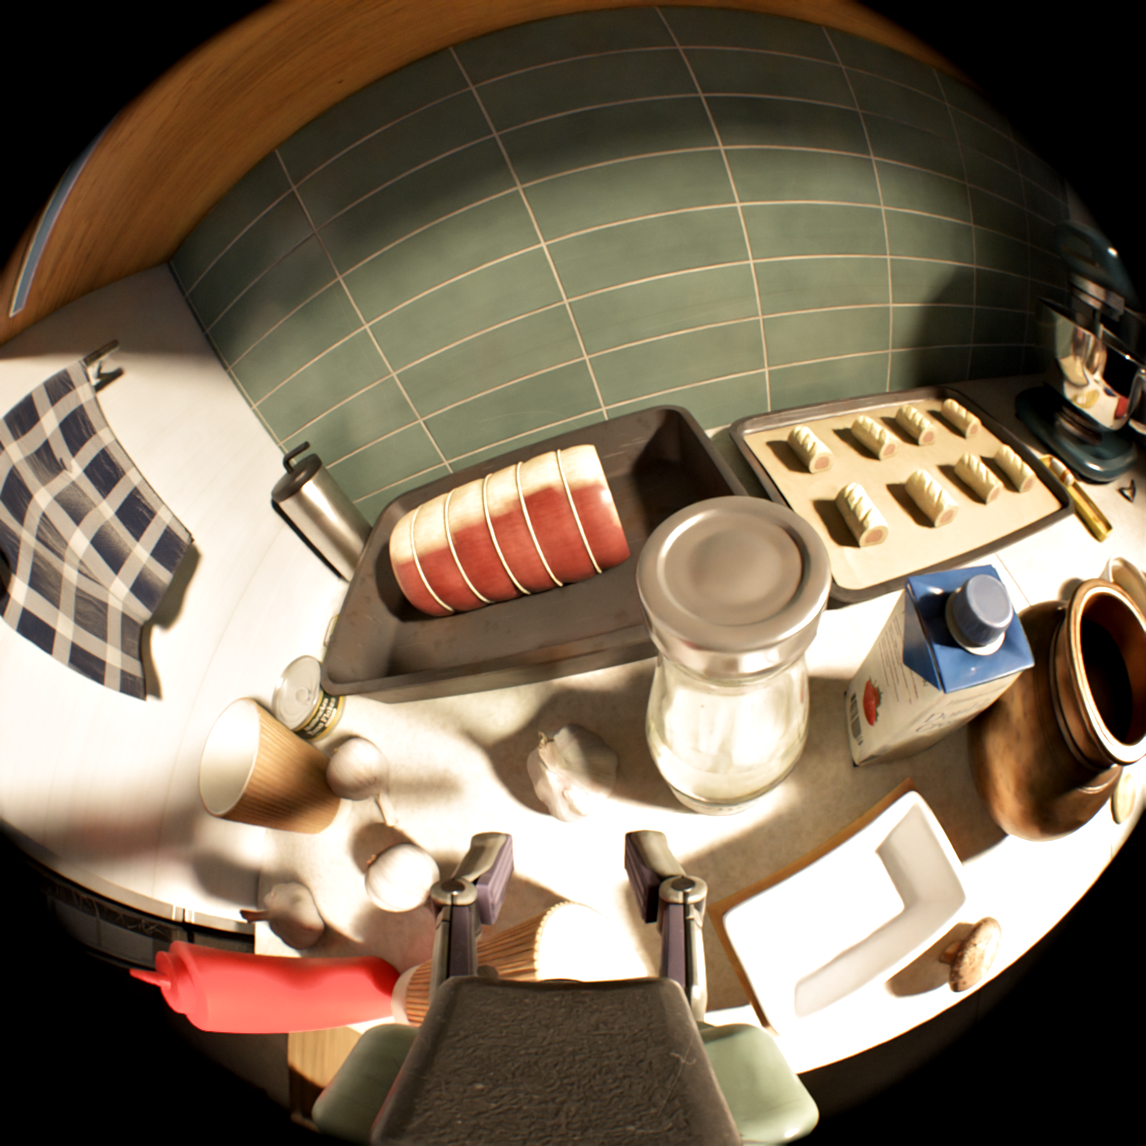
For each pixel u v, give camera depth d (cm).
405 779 26.2
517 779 24.0
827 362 36.4
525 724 26.9
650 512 37.4
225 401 33.2
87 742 10.9
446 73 13.9
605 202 25.8
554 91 16.7
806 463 32.9
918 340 31.8
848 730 18.2
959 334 29.2
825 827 15.2
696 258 29.6
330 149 17.8
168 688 21.2
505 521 29.1
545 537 29.1
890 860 10.7
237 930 15.3
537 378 39.3
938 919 5.9
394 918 17.8
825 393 39.4
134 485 17.8
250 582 34.6
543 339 36.1
